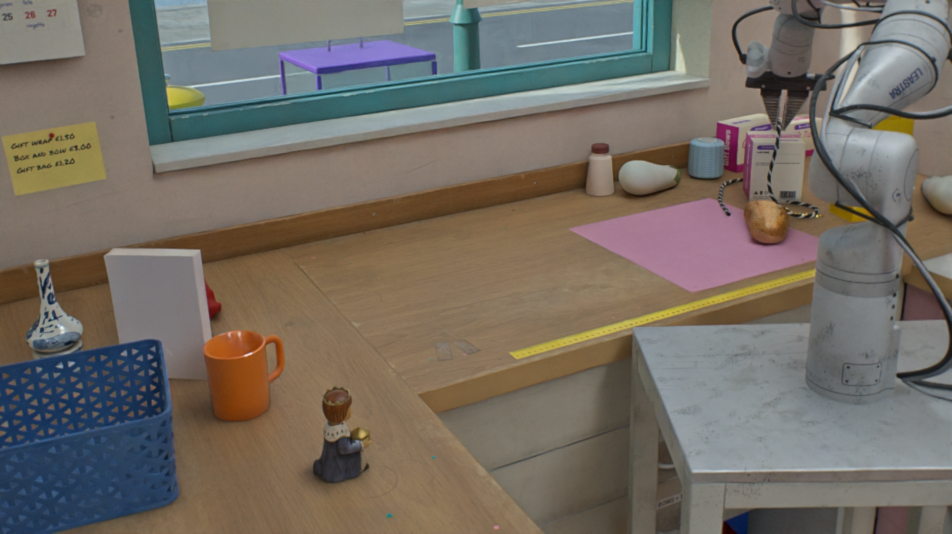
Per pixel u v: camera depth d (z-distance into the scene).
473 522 0.933
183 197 1.663
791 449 0.996
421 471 1.022
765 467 0.967
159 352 1.124
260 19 1.803
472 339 1.328
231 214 1.711
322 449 1.018
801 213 1.777
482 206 1.903
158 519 0.963
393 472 1.023
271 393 1.206
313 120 1.875
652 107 2.076
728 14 2.099
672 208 1.843
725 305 1.396
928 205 1.786
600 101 1.994
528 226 1.783
